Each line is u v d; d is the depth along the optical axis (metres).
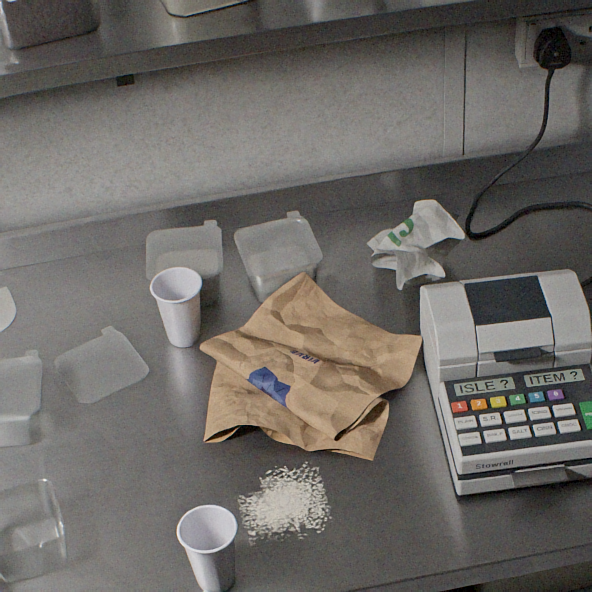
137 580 1.762
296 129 2.076
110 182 2.075
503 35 2.023
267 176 2.130
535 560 1.779
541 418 1.798
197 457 1.881
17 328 2.043
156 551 1.788
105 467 1.875
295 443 1.872
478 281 1.877
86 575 1.768
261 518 1.816
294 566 1.768
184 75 1.963
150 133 2.025
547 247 2.115
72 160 2.030
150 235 2.134
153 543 1.796
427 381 1.953
